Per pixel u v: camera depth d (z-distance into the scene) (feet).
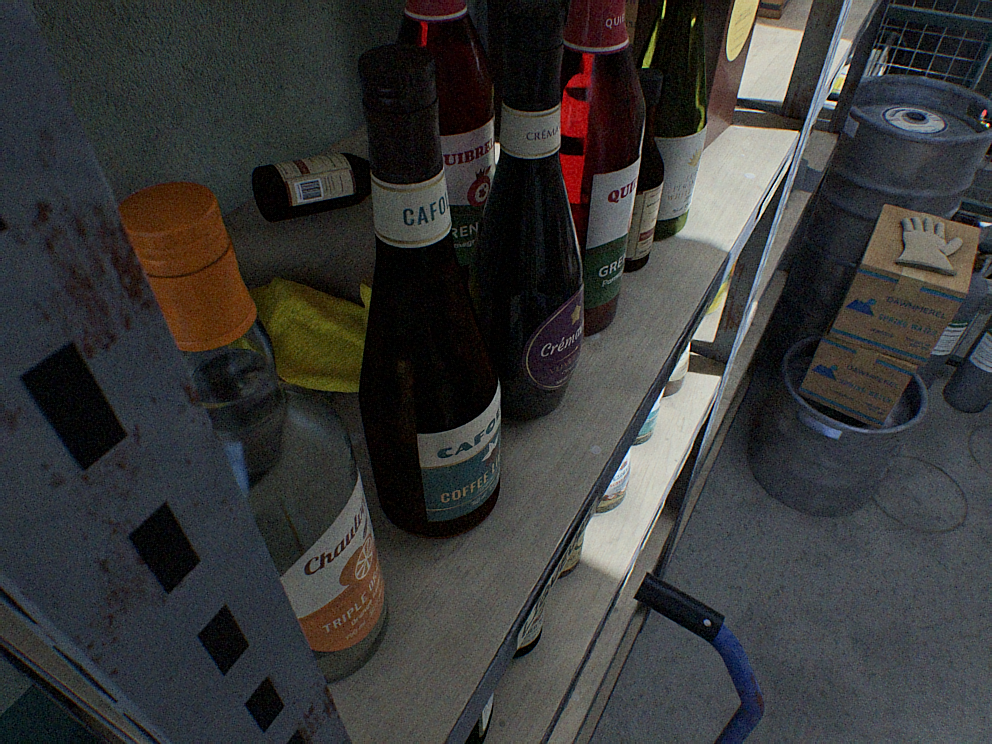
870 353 5.750
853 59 5.541
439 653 1.387
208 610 0.478
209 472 0.429
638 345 2.008
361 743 1.273
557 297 1.517
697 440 4.518
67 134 0.282
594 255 1.819
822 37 2.765
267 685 0.586
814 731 5.634
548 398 1.737
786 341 7.730
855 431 6.136
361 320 2.047
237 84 2.387
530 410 1.757
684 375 3.944
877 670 5.971
